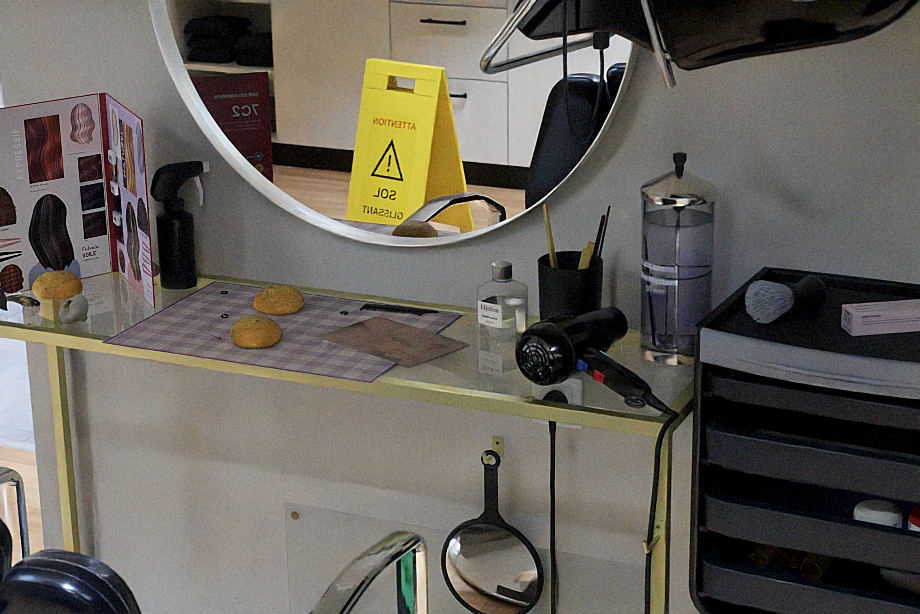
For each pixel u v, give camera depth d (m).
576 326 2.548
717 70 2.624
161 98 3.016
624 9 2.156
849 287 2.606
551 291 2.675
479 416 2.948
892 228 2.589
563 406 2.482
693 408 2.453
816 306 2.510
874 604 2.405
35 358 3.282
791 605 2.460
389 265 2.934
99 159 3.006
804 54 2.568
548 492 2.938
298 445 3.107
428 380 2.967
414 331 2.766
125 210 2.970
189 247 2.962
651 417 2.441
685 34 2.022
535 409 2.491
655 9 2.050
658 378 2.802
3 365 4.980
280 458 3.130
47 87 3.100
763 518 2.442
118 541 3.328
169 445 3.218
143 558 3.316
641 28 2.149
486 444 2.958
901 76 2.523
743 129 2.634
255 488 3.170
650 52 2.657
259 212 3.003
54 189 2.971
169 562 3.294
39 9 3.061
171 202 2.940
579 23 2.198
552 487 2.896
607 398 2.847
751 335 2.421
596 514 2.914
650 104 2.679
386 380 2.582
